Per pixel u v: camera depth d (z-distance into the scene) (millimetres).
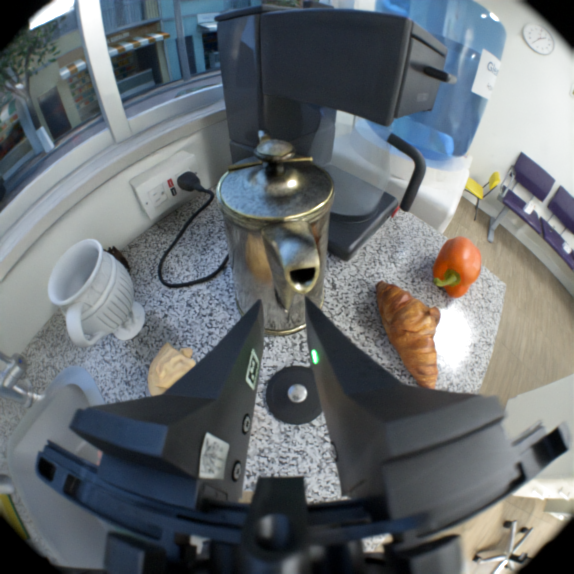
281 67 173
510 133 1169
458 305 301
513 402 857
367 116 164
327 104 180
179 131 306
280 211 145
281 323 256
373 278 326
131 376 244
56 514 114
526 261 1540
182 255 347
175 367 203
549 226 1222
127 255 349
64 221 246
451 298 307
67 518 128
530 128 967
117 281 211
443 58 149
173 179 336
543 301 1293
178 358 208
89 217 283
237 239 171
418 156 225
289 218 143
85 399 260
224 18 147
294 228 136
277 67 176
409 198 272
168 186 337
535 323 1187
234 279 234
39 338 254
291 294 191
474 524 518
